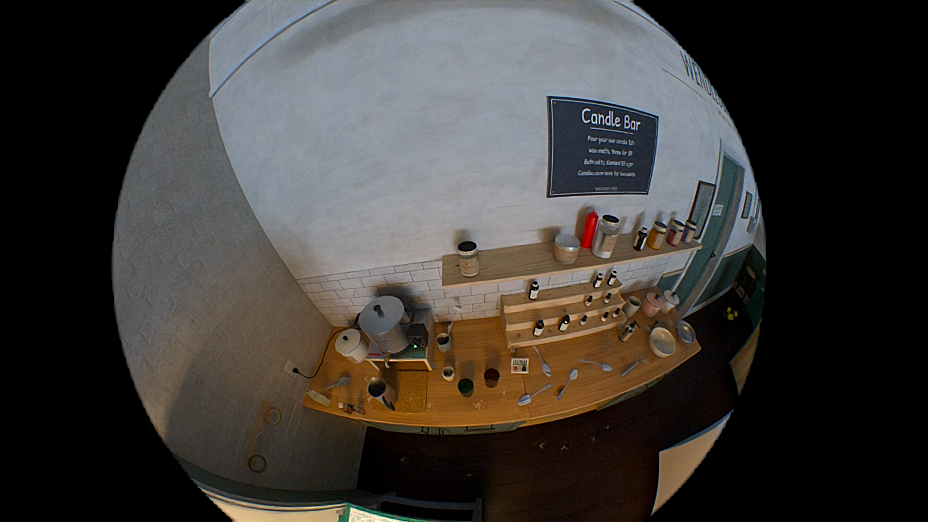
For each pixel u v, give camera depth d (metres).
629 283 0.993
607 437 0.912
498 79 0.468
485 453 1.136
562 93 0.464
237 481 0.242
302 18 0.255
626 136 0.495
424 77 0.477
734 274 0.857
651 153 0.503
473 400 0.819
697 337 1.059
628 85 0.364
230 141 0.528
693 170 0.468
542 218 0.780
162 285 0.280
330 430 1.017
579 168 0.618
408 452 1.223
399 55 0.425
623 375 0.663
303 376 0.965
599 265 0.661
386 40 0.385
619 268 0.919
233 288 0.639
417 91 0.508
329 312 1.250
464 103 0.530
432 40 0.391
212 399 0.379
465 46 0.402
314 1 0.211
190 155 0.356
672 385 0.913
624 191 0.641
